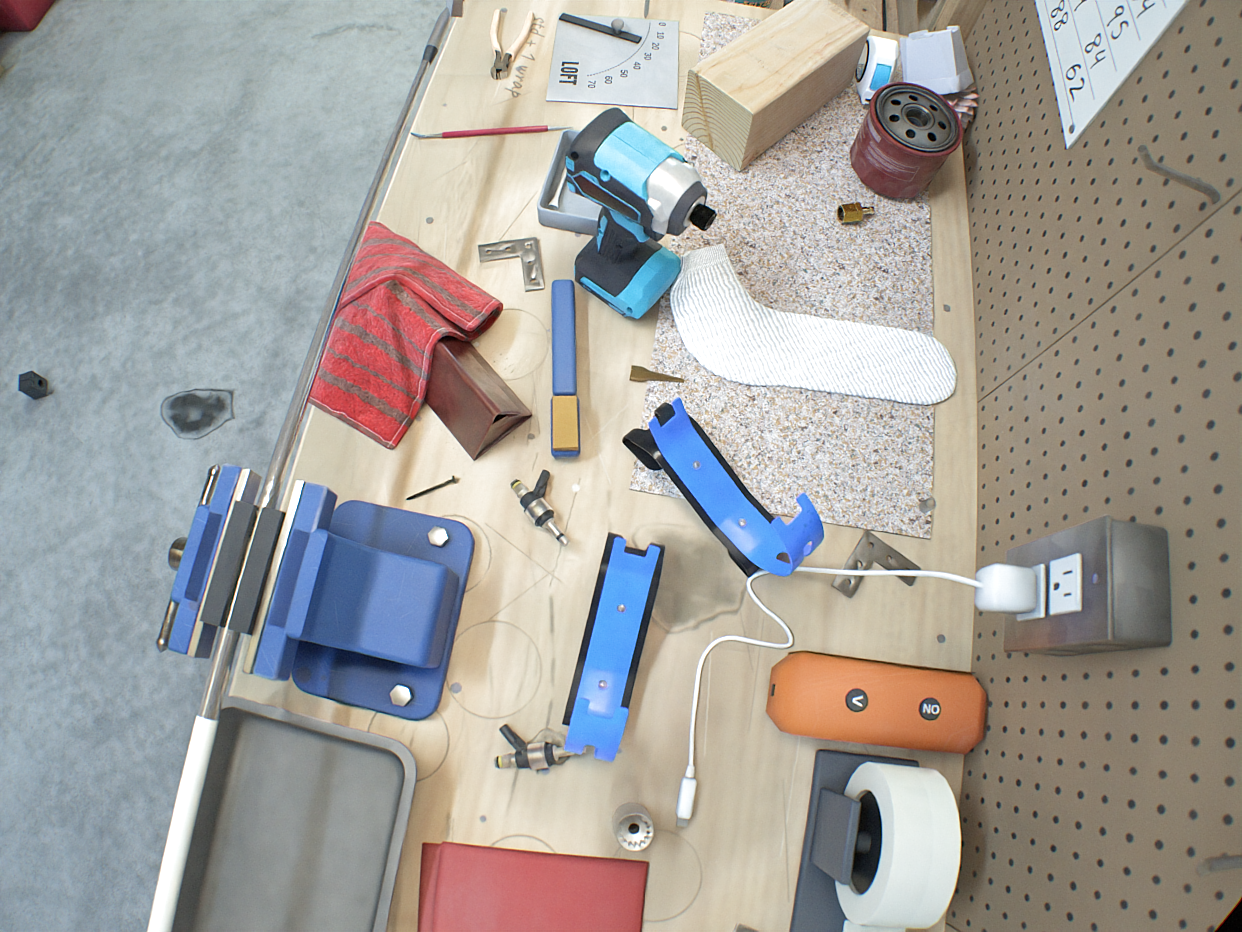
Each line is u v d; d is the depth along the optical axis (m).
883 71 0.764
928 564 0.622
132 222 1.830
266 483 0.520
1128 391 0.438
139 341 1.698
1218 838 0.281
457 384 0.626
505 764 0.554
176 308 1.731
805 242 0.738
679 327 0.696
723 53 0.718
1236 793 0.279
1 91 2.045
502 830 0.544
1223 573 0.326
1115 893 0.339
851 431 0.663
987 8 0.740
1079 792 0.399
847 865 0.456
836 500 0.640
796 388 0.677
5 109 2.013
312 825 0.539
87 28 2.138
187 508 1.546
